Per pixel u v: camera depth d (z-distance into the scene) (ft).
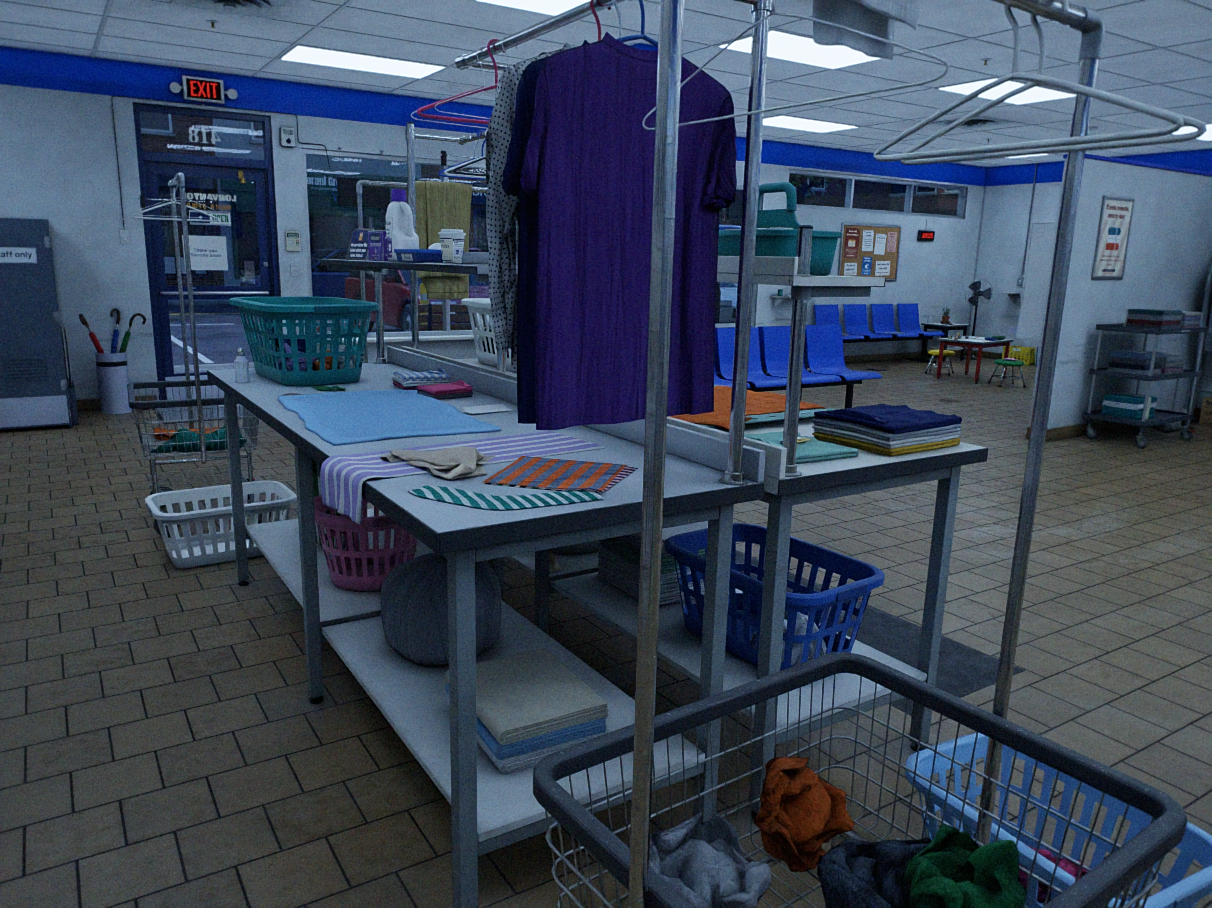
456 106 28.380
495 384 9.645
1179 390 26.720
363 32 19.740
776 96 26.193
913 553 13.910
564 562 10.728
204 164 24.919
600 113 5.219
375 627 8.736
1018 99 25.694
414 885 6.333
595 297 5.461
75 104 22.931
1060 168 40.236
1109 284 23.428
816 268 6.546
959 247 43.372
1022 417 26.878
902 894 4.204
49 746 7.988
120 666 9.547
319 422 7.929
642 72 5.313
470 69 23.337
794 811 4.689
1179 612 11.746
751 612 9.279
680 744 6.748
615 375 5.640
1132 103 3.207
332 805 7.229
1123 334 24.320
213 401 13.613
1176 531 15.416
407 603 7.738
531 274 5.482
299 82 25.671
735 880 4.234
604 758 4.178
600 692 7.530
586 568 10.538
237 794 7.346
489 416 8.522
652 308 2.704
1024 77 3.516
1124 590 12.509
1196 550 14.386
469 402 9.311
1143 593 12.410
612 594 9.739
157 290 25.086
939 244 42.518
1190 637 10.949
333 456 6.600
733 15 17.701
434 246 9.494
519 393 5.603
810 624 7.549
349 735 8.284
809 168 37.052
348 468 6.245
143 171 24.150
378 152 27.343
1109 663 10.172
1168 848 3.606
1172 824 3.654
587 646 10.304
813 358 25.478
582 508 5.455
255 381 10.462
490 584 7.952
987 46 19.711
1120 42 19.103
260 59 22.761
